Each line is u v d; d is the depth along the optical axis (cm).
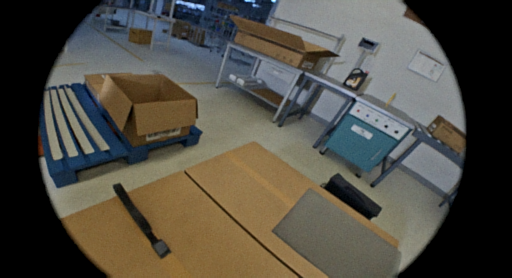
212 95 257.7
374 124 166.7
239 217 70.6
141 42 391.4
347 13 232.0
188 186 75.4
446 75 183.7
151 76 135.1
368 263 67.3
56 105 113.8
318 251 67.2
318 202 91.5
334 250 69.4
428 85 201.8
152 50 371.9
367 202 118.2
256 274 53.8
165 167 123.0
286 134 225.9
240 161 99.8
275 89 335.8
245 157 104.4
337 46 232.9
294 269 58.7
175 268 48.2
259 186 88.4
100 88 137.5
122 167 110.6
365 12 218.3
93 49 278.6
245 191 83.0
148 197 65.0
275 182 94.4
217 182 82.3
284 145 200.8
